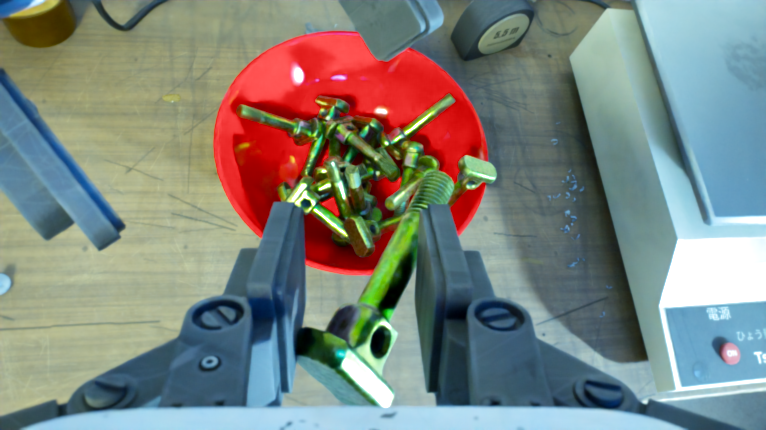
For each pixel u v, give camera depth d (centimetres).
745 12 50.7
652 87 48.6
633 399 9.3
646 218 46.5
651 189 45.8
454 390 11.0
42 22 45.8
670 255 43.8
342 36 45.8
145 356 9.9
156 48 50.4
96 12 50.7
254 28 53.4
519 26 54.2
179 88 49.4
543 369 9.1
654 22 47.8
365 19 16.1
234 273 12.4
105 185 44.7
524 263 49.4
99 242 10.9
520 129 55.0
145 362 9.7
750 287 46.3
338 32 45.6
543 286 48.9
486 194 51.4
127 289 42.0
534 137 54.9
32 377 38.6
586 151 55.5
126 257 42.9
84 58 48.7
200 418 7.1
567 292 49.2
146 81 49.0
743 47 48.8
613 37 50.4
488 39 53.8
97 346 40.1
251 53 52.2
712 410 128.5
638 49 50.0
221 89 50.1
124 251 43.1
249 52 52.2
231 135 41.8
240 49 52.2
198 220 45.1
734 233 44.2
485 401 8.4
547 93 57.4
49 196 11.2
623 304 49.8
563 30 61.3
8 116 10.3
